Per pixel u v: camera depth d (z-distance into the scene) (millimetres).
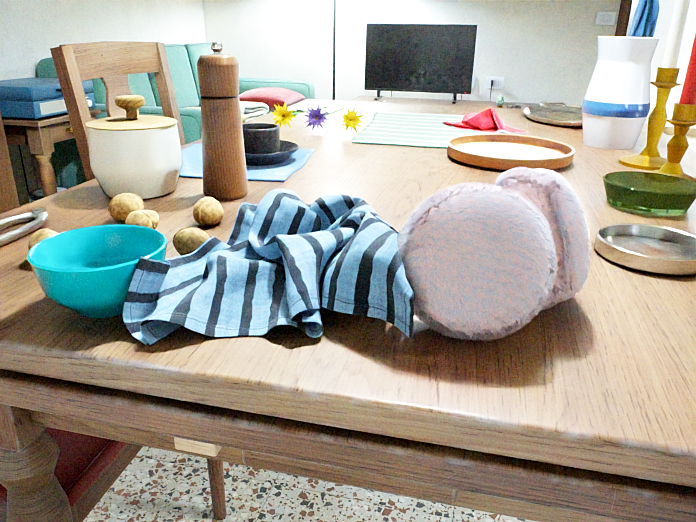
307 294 384
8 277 469
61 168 2818
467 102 3870
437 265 362
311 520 1184
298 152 942
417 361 360
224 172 671
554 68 3859
